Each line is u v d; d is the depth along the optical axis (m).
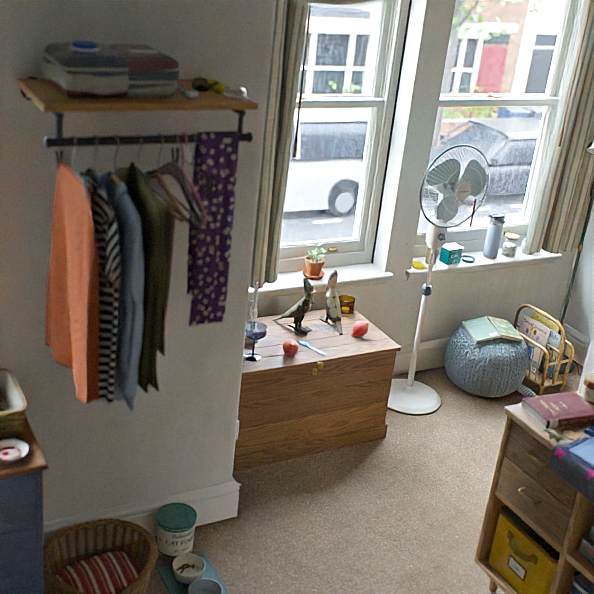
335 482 3.974
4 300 2.859
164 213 2.548
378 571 3.473
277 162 3.908
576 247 5.058
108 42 2.692
